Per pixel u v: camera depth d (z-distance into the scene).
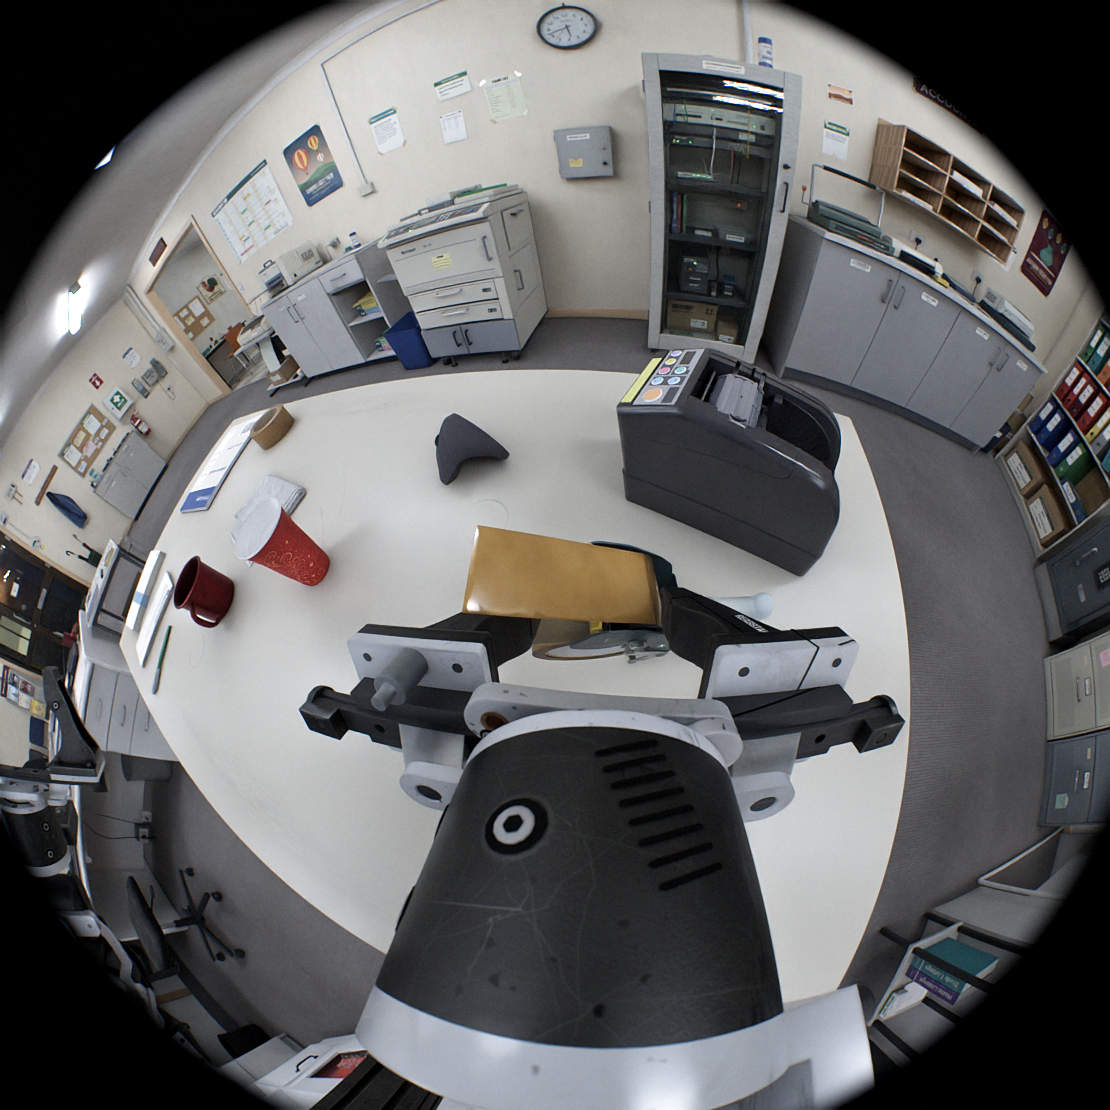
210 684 0.320
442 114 0.675
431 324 1.566
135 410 2.048
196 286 2.126
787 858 0.178
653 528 0.332
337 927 0.623
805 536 0.241
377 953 0.581
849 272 0.771
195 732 0.288
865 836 0.164
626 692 0.268
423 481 0.406
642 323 1.850
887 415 1.299
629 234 1.358
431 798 0.062
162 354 2.148
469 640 0.083
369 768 0.261
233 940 0.472
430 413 0.472
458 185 1.151
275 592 0.369
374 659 0.084
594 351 1.728
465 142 0.873
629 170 0.977
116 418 1.764
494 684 0.063
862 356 1.096
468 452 0.361
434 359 1.921
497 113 0.700
